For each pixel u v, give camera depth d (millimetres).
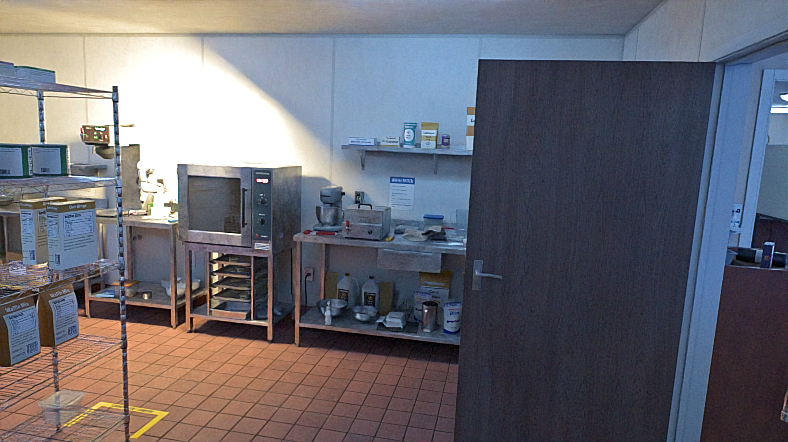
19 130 5076
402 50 4237
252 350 3956
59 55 4874
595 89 2273
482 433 2594
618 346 2404
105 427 2840
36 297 4971
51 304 2468
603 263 2367
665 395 2392
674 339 2350
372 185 4442
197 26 4277
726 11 2114
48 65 4912
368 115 4367
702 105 2198
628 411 2435
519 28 3846
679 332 2342
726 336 2572
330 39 4343
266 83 4507
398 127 4330
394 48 4248
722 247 2299
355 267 4575
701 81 2187
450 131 4249
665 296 2333
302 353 3941
